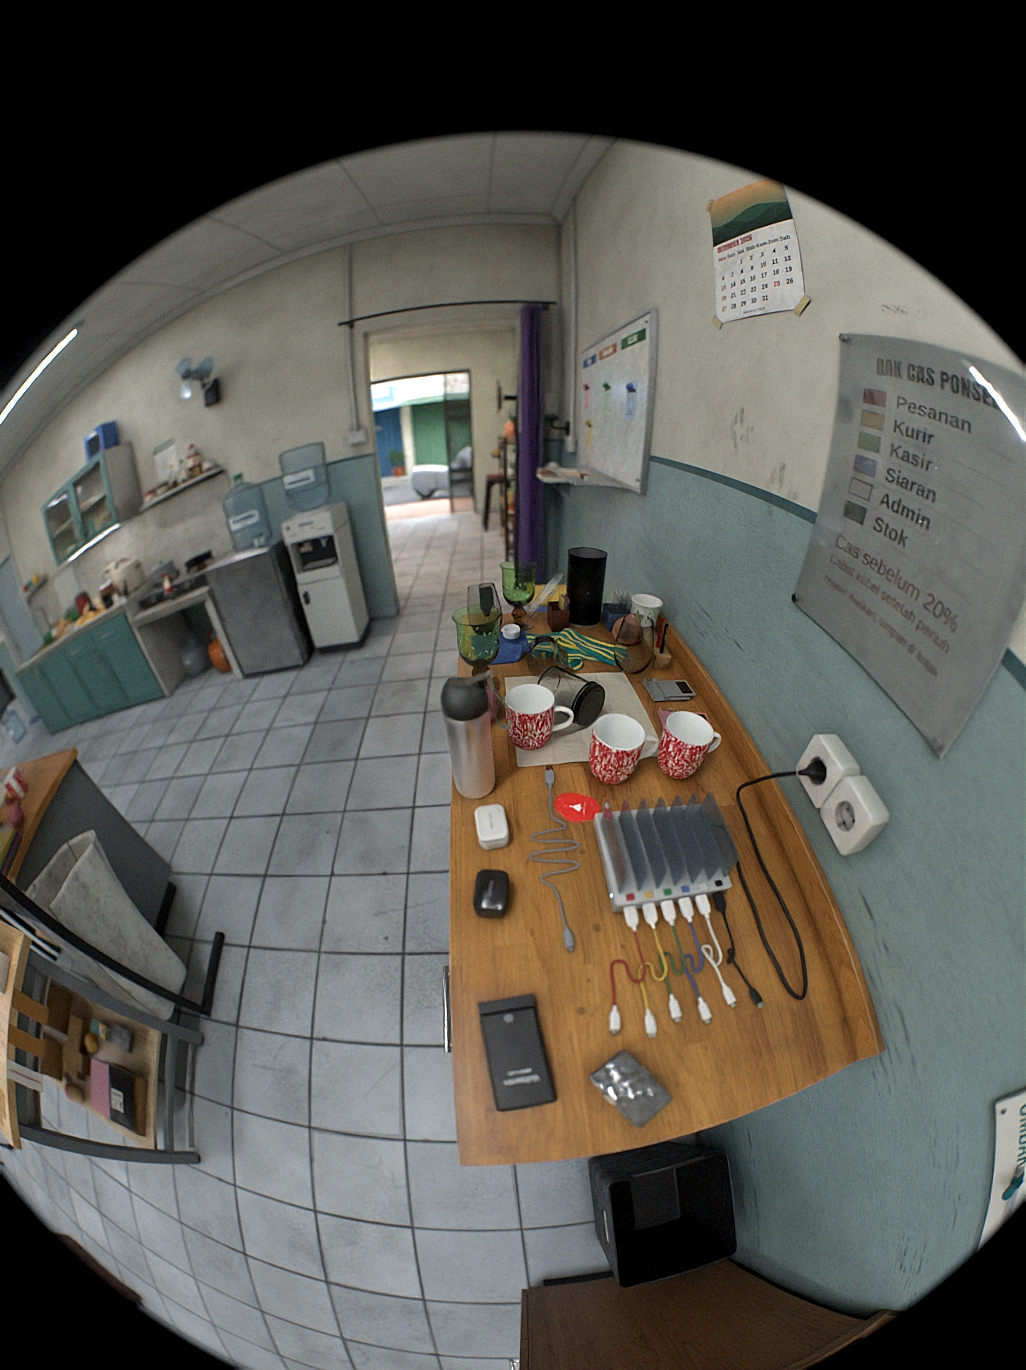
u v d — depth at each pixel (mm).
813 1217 267
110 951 639
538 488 2030
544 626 1048
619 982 462
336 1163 724
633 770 657
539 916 526
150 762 1802
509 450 3275
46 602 1634
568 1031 423
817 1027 387
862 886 411
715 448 578
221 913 1241
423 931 1256
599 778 672
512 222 588
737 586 652
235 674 2267
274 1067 902
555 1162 776
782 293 176
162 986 813
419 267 849
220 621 1968
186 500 1681
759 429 433
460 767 605
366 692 2120
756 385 380
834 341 177
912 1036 265
